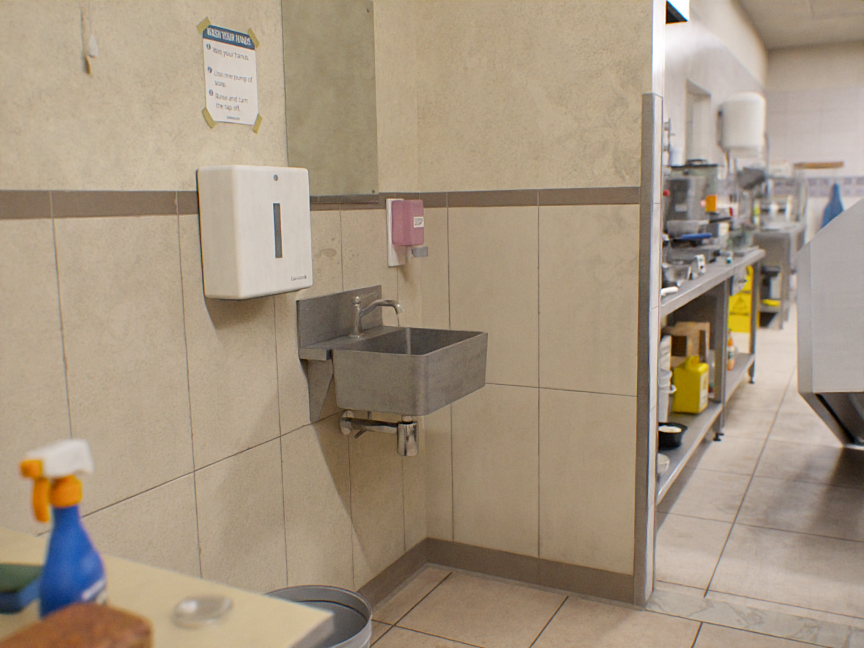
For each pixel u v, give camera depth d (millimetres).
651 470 2450
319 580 2213
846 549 2828
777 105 11523
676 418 3827
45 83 1403
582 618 2402
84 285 1495
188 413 1747
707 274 3635
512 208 2467
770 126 11602
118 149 1549
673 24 5835
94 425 1530
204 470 1798
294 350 2067
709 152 7433
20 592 949
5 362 1362
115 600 975
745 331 7458
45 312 1425
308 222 1908
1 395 1358
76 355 1487
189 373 1744
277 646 866
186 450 1746
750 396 5058
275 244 1804
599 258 2364
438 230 2592
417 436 2182
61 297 1453
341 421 2255
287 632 895
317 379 2107
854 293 2978
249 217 1724
